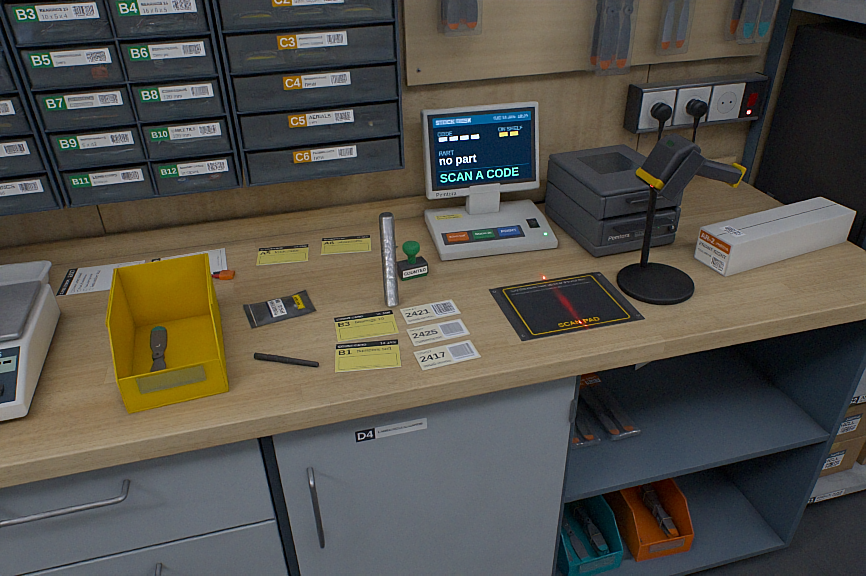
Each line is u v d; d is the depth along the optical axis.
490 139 1.365
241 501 1.066
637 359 1.084
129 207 1.336
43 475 0.898
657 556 1.623
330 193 1.433
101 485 0.976
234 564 1.139
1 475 0.880
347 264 1.319
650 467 1.383
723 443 1.437
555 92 1.447
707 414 1.516
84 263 1.346
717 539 1.669
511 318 1.139
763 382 1.607
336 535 1.169
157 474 0.993
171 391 0.958
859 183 1.387
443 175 1.370
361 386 0.996
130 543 1.051
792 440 1.440
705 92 1.484
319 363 1.046
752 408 1.529
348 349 1.074
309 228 1.446
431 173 1.365
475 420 1.109
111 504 0.950
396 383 1.000
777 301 1.170
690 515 1.733
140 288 1.101
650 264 1.262
